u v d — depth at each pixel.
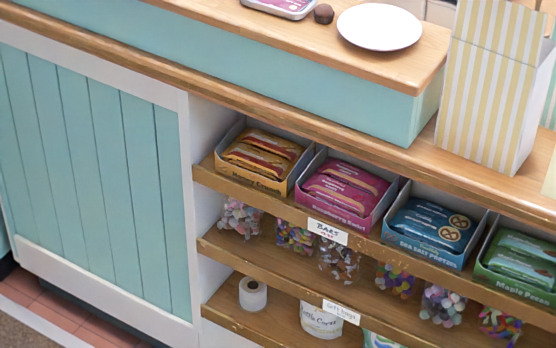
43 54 1.727
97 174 1.876
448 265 1.517
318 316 1.850
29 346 2.201
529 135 1.341
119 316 2.143
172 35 1.507
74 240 2.075
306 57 1.357
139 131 1.723
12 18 1.672
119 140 1.771
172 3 1.435
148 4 1.494
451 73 1.305
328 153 1.671
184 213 1.796
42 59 1.755
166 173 1.753
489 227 1.592
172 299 1.999
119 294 2.083
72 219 2.027
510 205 1.322
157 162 1.750
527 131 1.315
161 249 1.909
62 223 2.060
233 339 1.942
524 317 1.460
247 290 1.909
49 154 1.928
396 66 1.318
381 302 1.704
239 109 1.499
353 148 1.416
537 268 1.462
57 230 2.090
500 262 1.470
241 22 1.393
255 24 1.390
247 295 1.902
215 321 1.930
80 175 1.911
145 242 1.926
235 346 1.954
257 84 1.471
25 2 1.656
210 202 1.799
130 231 1.932
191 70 1.524
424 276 1.526
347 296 1.713
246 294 1.902
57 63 1.720
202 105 1.633
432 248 1.513
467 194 1.350
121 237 1.963
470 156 1.369
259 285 1.920
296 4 1.426
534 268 1.461
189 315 2.001
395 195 1.620
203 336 1.998
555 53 1.281
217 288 1.977
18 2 1.667
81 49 1.620
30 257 2.210
